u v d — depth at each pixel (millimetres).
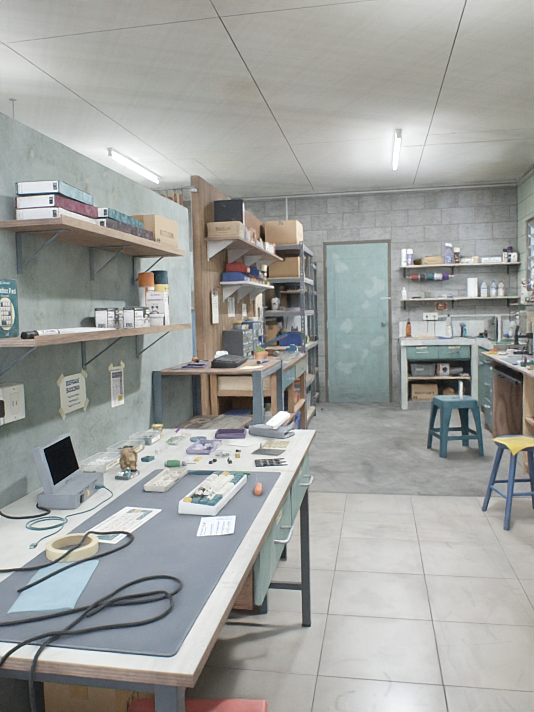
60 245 1695
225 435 2117
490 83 3998
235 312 4874
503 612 2317
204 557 1093
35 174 1571
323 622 2282
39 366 1582
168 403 2557
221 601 931
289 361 4655
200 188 3939
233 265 4491
